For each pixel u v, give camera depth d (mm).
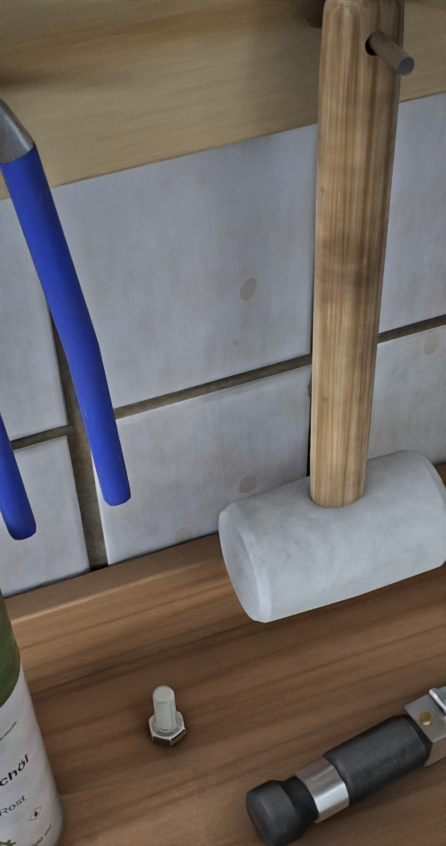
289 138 466
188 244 488
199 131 424
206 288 509
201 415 567
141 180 457
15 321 486
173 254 489
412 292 555
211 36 399
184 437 574
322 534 541
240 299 520
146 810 605
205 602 646
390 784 608
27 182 376
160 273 494
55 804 580
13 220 450
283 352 554
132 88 403
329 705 640
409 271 544
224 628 671
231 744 628
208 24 395
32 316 487
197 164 461
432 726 597
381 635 668
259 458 605
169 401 555
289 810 568
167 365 535
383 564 552
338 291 451
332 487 534
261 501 552
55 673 646
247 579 555
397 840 588
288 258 512
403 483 553
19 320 487
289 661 660
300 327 546
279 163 474
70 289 410
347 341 470
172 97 410
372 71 386
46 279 405
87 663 650
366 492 549
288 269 517
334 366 480
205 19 393
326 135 405
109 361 521
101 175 425
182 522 622
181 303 510
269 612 550
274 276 517
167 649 668
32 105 395
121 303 499
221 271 505
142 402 549
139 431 560
